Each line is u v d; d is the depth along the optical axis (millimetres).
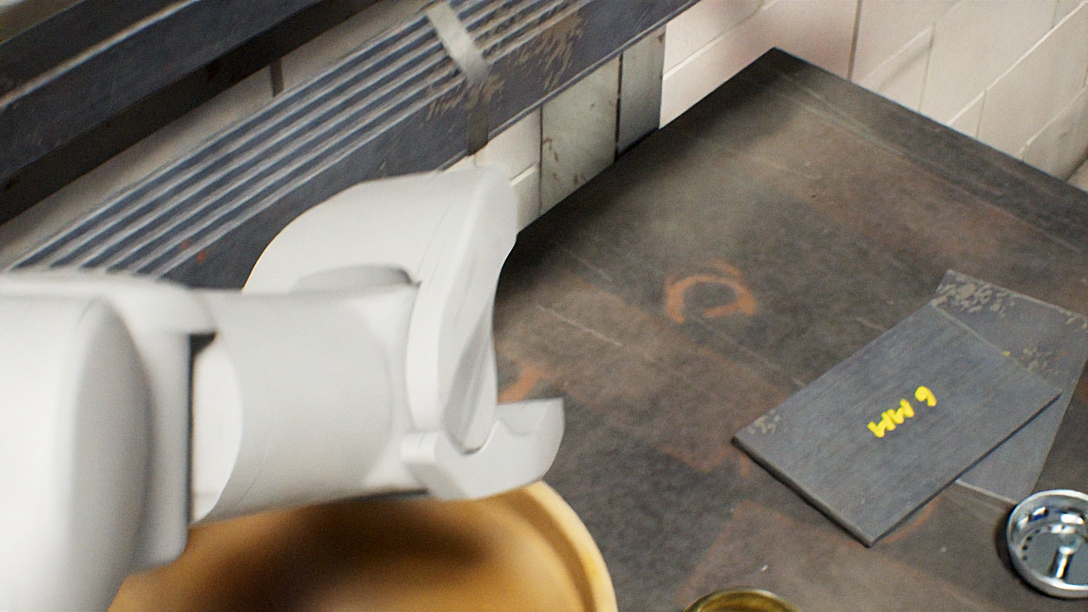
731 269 1252
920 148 1368
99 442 328
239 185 623
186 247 609
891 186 1330
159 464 405
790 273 1250
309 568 973
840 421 1116
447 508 959
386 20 1203
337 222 582
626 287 1235
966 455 1094
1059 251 1275
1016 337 1187
